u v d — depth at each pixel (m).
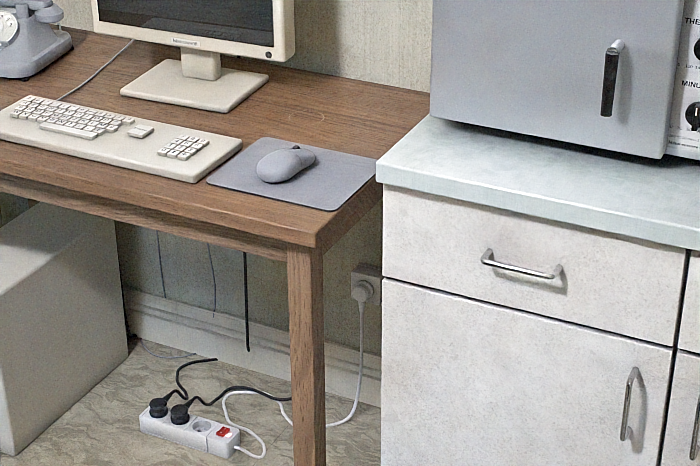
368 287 2.572
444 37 1.770
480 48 1.753
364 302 2.584
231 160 2.085
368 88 2.357
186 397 2.747
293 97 2.322
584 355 1.776
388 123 2.220
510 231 1.741
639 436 1.795
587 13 1.662
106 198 2.094
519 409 1.868
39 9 2.435
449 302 1.840
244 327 2.828
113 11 2.325
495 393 1.875
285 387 2.807
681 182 1.706
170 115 2.254
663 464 1.798
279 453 2.609
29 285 2.520
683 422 1.752
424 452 1.988
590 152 1.788
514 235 1.741
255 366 2.854
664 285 1.673
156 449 2.622
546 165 1.753
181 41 2.296
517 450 1.904
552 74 1.722
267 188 1.997
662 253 1.653
